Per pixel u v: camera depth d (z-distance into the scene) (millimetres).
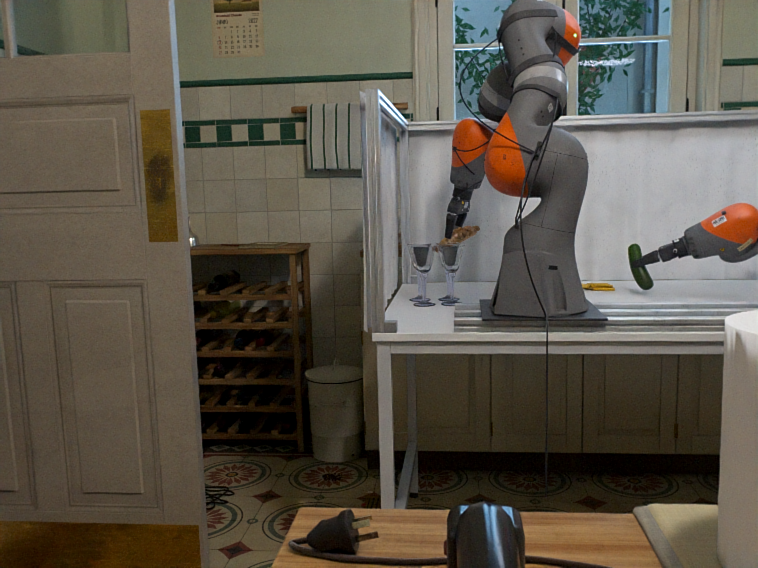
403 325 1781
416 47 3125
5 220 1903
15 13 2392
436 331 1698
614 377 2703
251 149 3276
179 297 1886
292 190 3284
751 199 2412
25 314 1936
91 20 2896
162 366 1919
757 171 2395
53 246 1901
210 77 3254
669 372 2677
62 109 1852
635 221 2464
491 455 2865
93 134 1848
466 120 2107
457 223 2256
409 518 710
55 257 1904
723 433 582
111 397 1948
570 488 2692
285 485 2783
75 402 1961
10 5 1837
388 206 2254
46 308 1927
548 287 1654
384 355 1709
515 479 2786
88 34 2871
